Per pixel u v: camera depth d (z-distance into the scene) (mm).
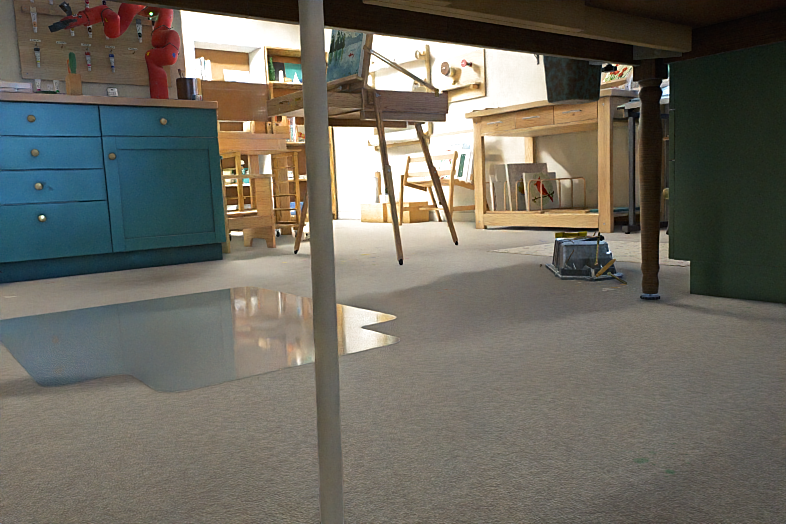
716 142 1887
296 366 1379
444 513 736
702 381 1158
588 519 709
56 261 3212
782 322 1574
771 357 1287
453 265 2959
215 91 5148
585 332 1562
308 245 4402
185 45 6865
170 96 3941
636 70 1845
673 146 1991
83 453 961
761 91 1779
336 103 3152
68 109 3138
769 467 814
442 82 6246
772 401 1044
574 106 4364
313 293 184
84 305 2317
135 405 1171
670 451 873
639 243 3516
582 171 5128
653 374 1211
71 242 3182
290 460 900
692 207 1963
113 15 3379
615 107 4195
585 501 749
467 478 820
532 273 2589
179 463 908
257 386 1250
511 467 845
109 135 3254
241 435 1001
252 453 930
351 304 2086
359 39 3277
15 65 3452
